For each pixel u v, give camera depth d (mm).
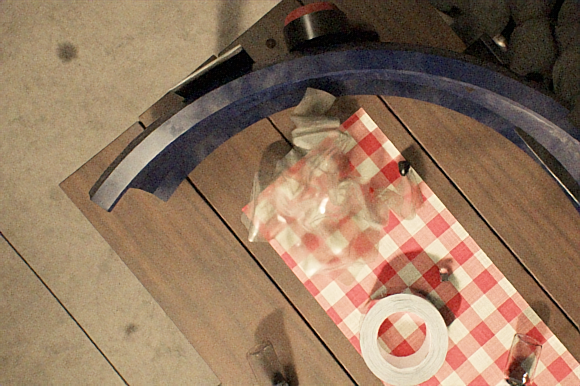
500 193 878
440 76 677
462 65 679
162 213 877
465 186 878
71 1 1696
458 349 869
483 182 879
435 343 821
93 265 1670
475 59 694
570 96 1487
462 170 879
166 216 877
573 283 873
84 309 1666
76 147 1681
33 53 1691
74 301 1667
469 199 878
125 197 878
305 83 873
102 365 1661
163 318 1665
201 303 873
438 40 886
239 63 754
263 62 694
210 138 877
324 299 872
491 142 881
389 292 842
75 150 1681
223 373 869
